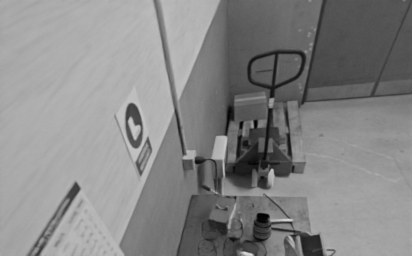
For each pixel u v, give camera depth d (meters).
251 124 2.989
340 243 1.987
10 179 0.344
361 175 2.370
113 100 0.586
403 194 2.153
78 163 0.479
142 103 0.740
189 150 1.237
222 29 2.304
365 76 2.926
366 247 1.926
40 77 0.382
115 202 0.622
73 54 0.449
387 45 2.669
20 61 0.348
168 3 0.901
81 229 0.495
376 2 2.438
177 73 1.055
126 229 0.688
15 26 0.338
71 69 0.446
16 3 0.337
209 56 1.749
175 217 1.154
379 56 2.755
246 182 2.607
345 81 3.006
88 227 0.516
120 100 0.617
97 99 0.525
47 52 0.392
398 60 2.746
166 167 0.987
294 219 1.206
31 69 0.366
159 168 0.911
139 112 0.717
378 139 2.622
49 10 0.391
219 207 1.207
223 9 2.289
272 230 1.191
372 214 2.092
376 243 1.930
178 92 1.085
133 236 0.733
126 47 0.630
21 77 0.351
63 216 0.444
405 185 2.206
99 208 0.556
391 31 2.577
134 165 0.707
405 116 2.761
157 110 0.859
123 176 0.654
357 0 2.453
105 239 0.582
